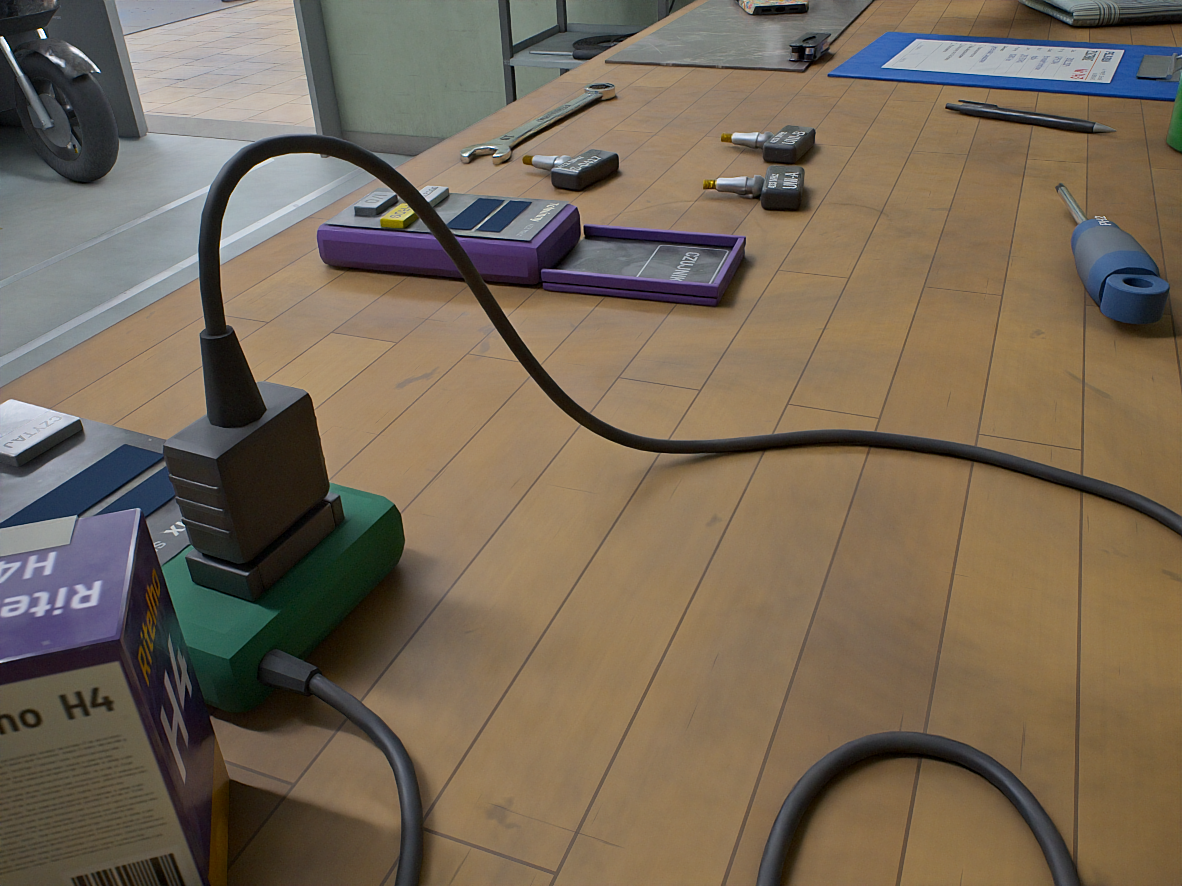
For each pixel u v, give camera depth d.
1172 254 0.614
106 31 4.162
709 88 1.009
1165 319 0.541
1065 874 0.262
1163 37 1.126
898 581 0.371
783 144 0.787
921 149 0.812
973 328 0.541
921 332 0.539
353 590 0.358
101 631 0.216
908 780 0.296
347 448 0.463
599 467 0.442
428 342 0.552
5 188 3.870
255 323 0.581
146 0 7.748
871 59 1.076
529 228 0.613
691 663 0.340
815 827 0.284
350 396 0.504
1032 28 1.195
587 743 0.312
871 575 0.374
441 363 0.530
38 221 3.531
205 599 0.330
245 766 0.310
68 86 3.608
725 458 0.444
